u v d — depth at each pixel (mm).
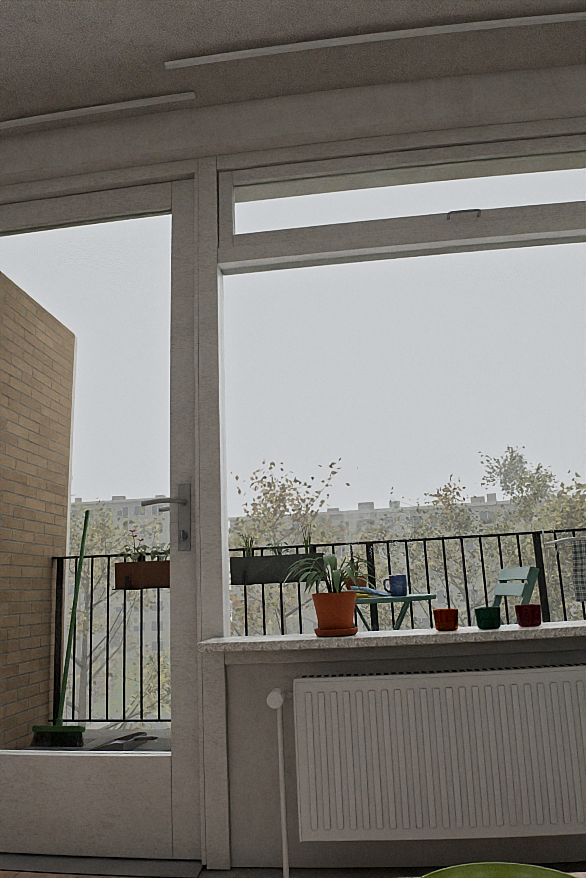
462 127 2107
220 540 1877
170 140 2167
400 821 1514
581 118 2061
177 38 1892
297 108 2134
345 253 2071
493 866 645
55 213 2261
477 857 1613
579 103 2009
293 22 1857
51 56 1925
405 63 2030
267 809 1705
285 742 1741
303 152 2158
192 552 1908
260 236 2114
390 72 2067
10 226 2273
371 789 1540
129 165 2226
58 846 1753
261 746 1746
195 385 2003
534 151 2072
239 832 1699
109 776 1783
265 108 2150
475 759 1527
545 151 2073
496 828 1484
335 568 1791
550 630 1532
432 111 2067
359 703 1587
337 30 1892
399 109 2084
